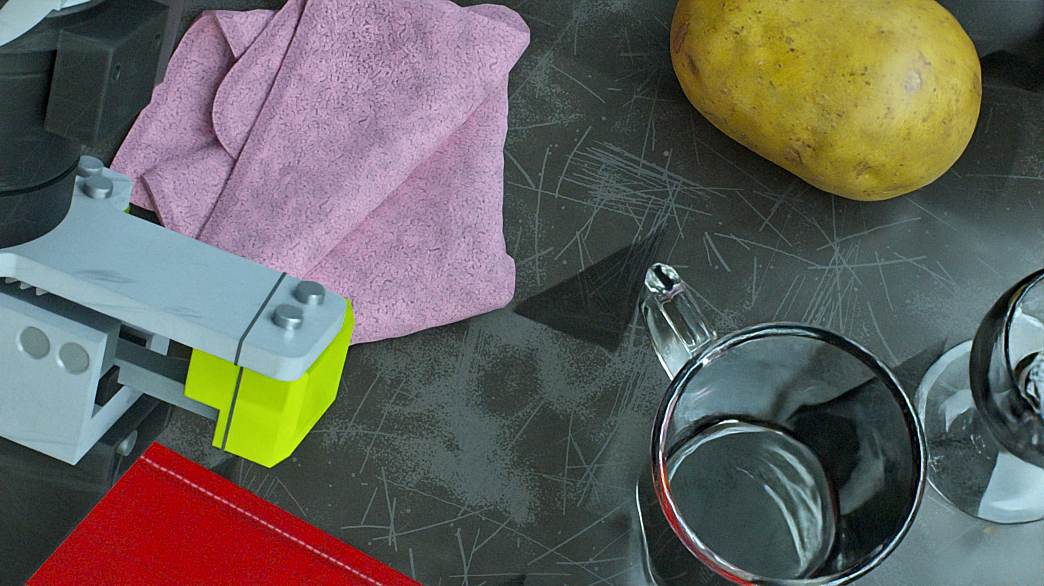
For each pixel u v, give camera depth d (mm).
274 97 860
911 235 873
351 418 845
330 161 850
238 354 468
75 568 825
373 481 840
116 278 474
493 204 849
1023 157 882
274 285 486
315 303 484
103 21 460
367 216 855
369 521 837
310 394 483
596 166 872
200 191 849
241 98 861
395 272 844
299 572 829
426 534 837
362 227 853
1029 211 877
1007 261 873
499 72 860
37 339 475
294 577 828
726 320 861
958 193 878
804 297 865
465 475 843
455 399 849
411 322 842
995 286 870
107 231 488
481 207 848
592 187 870
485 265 841
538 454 846
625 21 886
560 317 858
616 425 850
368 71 862
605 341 857
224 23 863
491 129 862
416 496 840
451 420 847
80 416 479
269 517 833
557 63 880
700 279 864
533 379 852
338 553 831
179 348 848
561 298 860
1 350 478
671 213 870
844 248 870
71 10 454
